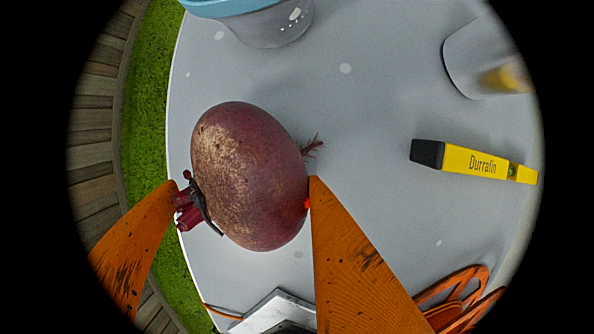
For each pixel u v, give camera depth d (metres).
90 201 0.543
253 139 0.072
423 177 0.145
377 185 0.148
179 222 0.081
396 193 0.148
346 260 0.051
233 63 0.142
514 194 0.140
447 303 0.153
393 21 0.129
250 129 0.073
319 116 0.144
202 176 0.084
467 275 0.150
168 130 0.152
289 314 0.158
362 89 0.140
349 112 0.143
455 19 0.121
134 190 0.945
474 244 0.151
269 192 0.071
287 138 0.085
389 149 0.144
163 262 1.032
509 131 0.131
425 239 0.152
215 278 0.170
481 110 0.133
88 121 0.530
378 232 0.153
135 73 0.831
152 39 0.828
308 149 0.135
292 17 0.093
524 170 0.096
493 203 0.144
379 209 0.151
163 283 1.067
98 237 0.551
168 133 0.152
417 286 0.160
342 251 0.054
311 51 0.138
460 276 0.150
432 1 0.120
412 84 0.136
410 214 0.150
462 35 0.088
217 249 0.164
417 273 0.158
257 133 0.074
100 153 0.670
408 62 0.134
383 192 0.149
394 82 0.137
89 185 0.552
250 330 0.167
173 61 0.144
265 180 0.070
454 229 0.150
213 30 0.138
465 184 0.144
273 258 0.161
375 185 0.148
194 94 0.147
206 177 0.080
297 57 0.139
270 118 0.085
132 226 0.058
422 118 0.139
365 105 0.141
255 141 0.072
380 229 0.153
